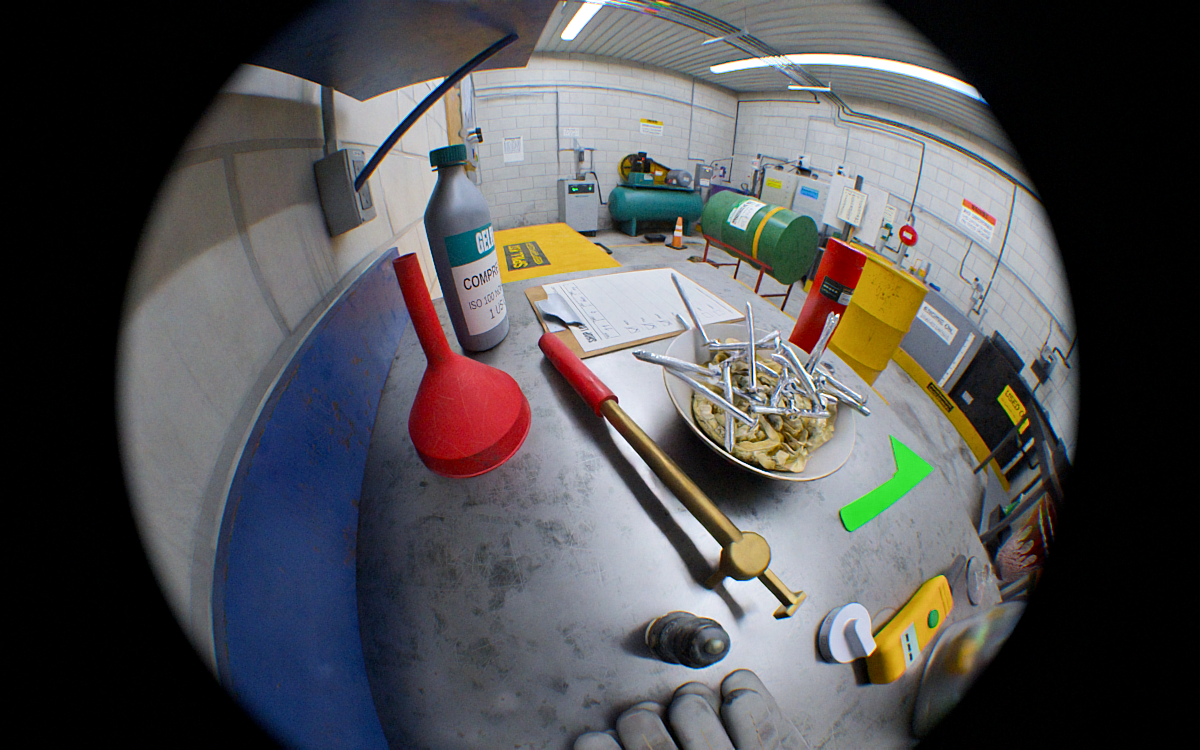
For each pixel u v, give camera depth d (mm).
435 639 115
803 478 150
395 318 349
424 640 113
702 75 2535
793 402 191
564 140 3177
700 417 223
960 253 1032
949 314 1184
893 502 167
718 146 3738
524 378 300
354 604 114
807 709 62
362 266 308
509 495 202
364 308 255
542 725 81
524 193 3608
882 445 222
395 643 105
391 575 142
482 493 202
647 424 256
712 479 213
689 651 72
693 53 1830
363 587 129
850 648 81
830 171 2339
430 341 174
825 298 256
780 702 75
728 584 150
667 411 268
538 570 162
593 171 3672
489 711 83
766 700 76
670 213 3931
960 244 986
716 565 161
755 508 191
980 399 920
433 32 83
